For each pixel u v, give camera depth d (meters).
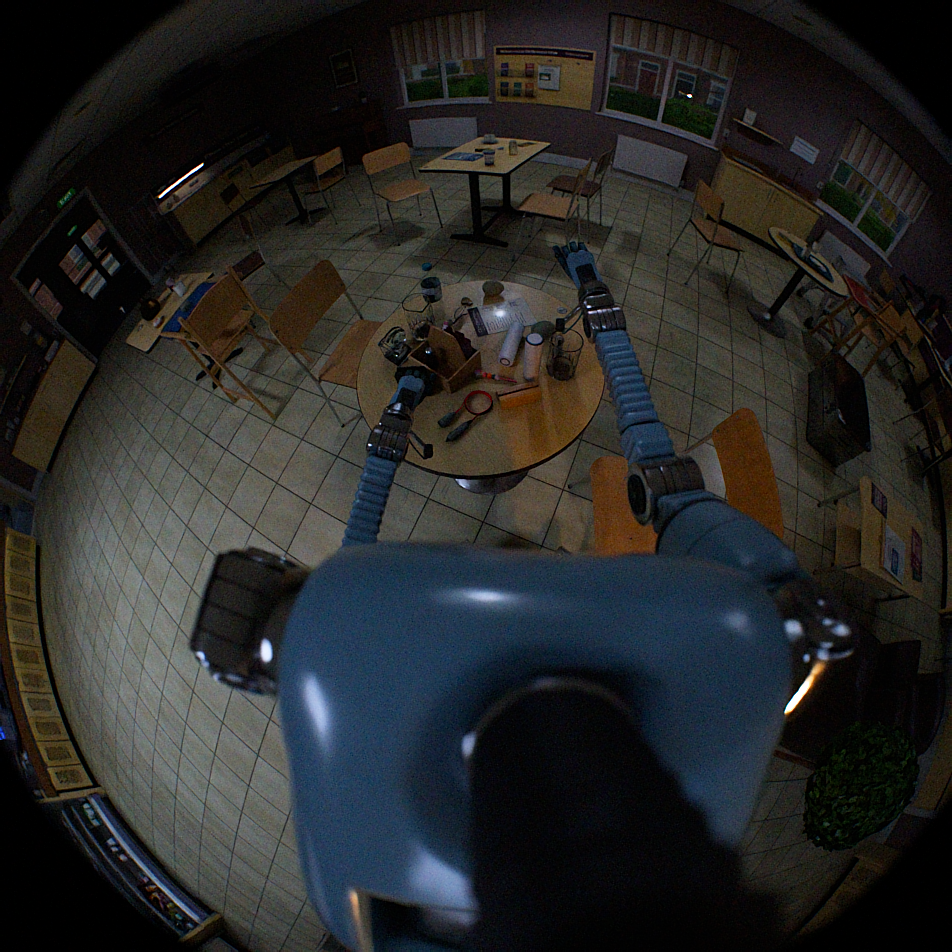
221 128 2.310
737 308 2.091
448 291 1.100
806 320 2.019
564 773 0.057
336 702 0.104
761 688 0.097
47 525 1.563
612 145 2.701
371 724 0.099
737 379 1.813
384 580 0.139
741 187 2.102
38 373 1.409
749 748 0.085
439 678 0.109
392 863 0.070
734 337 1.960
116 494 1.671
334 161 2.224
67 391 1.941
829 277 1.292
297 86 2.313
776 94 0.959
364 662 0.112
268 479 1.658
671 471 0.385
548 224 2.502
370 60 2.012
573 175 3.066
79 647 1.111
